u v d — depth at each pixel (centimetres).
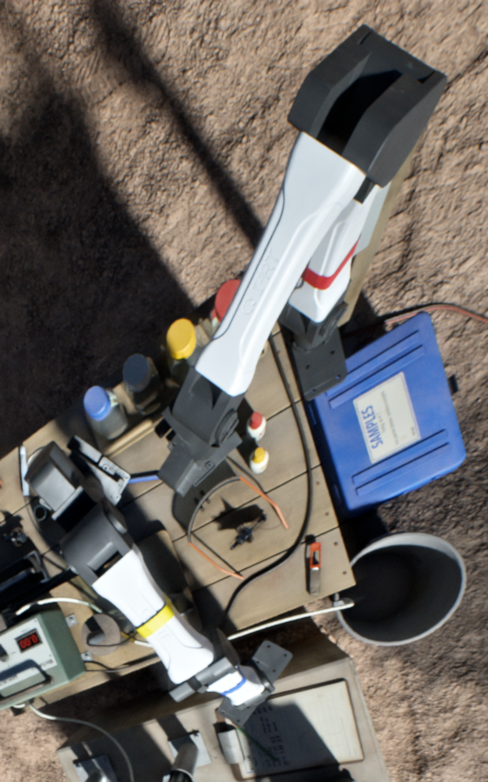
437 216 100.6
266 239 41.4
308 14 97.7
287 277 42.4
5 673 100.1
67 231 127.8
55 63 116.5
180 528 89.6
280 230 40.4
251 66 103.6
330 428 105.4
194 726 118.2
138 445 87.3
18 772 205.0
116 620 84.8
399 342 96.0
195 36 105.3
